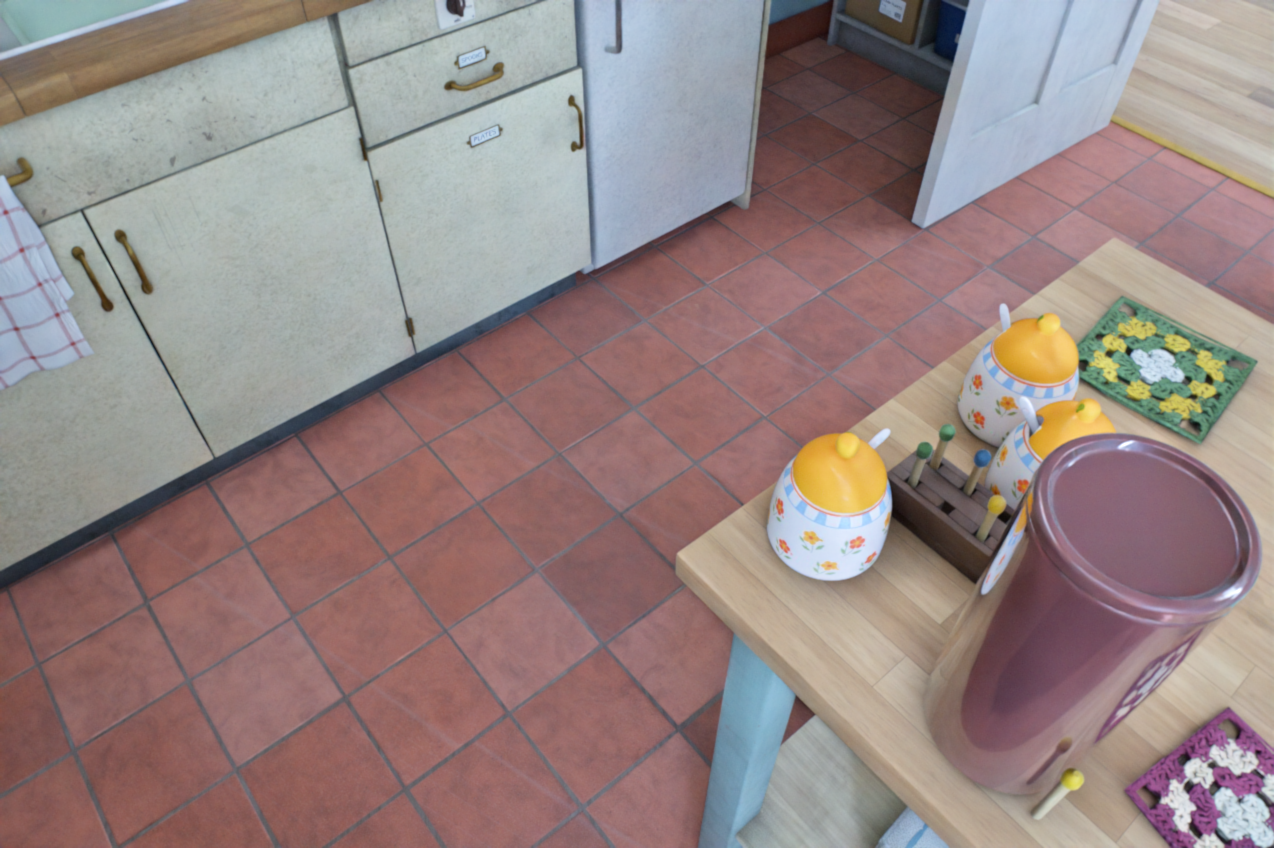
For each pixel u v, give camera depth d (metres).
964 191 2.467
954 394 0.899
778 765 1.277
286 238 1.611
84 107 1.269
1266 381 0.911
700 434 1.975
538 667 1.613
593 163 2.010
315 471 1.908
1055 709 0.534
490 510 1.841
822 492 0.695
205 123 1.397
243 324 1.657
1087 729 0.545
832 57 3.107
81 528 1.754
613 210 2.142
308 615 1.682
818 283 2.306
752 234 2.441
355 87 1.526
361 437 1.968
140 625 1.666
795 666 0.707
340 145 1.572
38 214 1.313
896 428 0.870
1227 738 0.659
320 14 1.400
